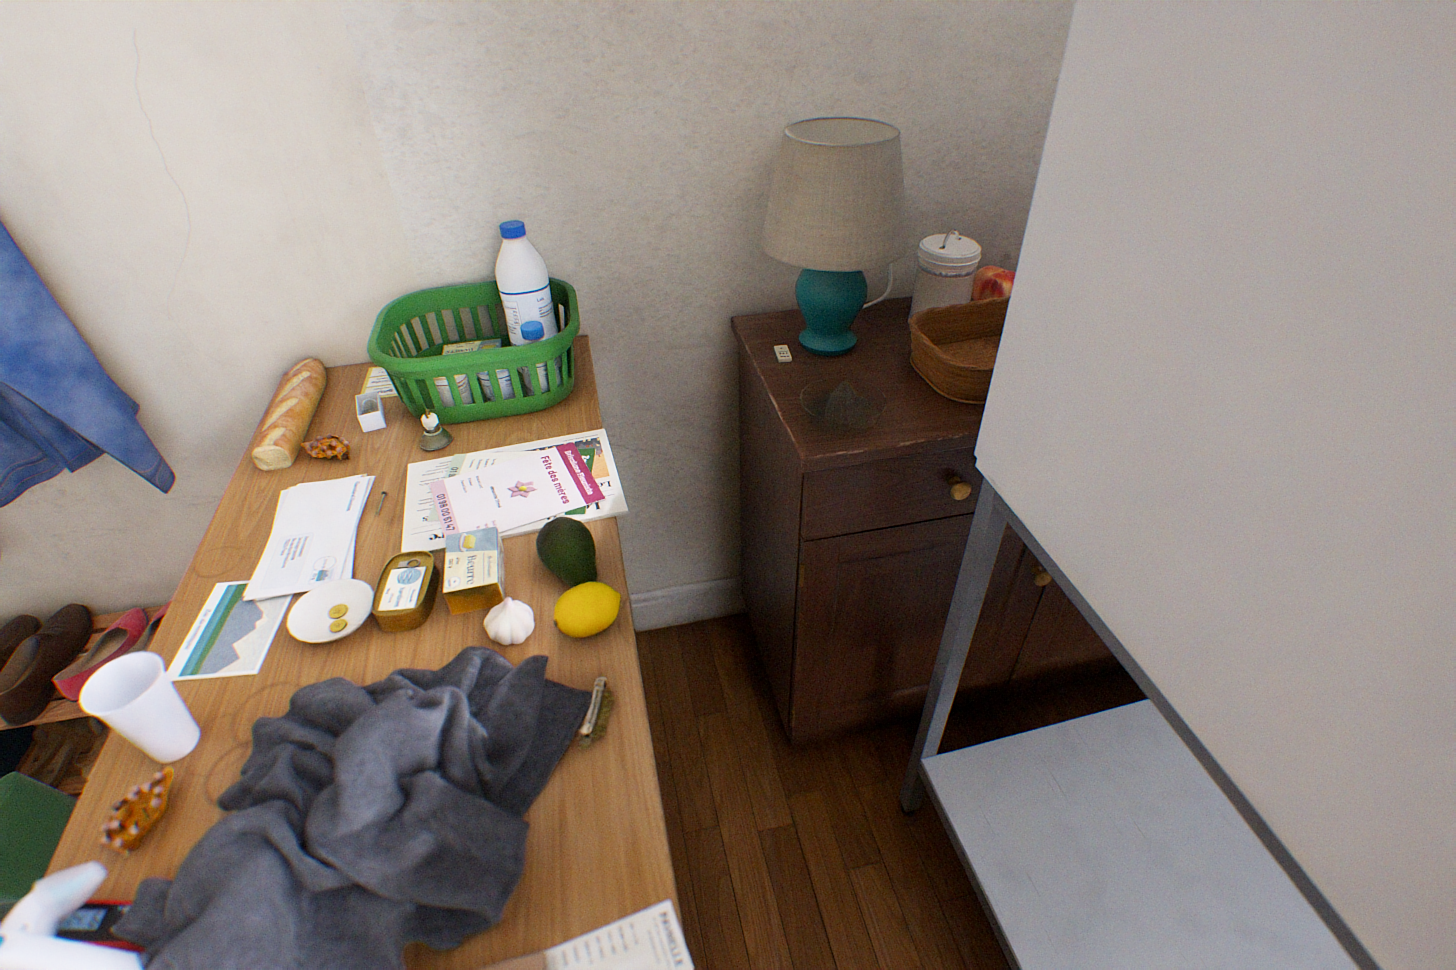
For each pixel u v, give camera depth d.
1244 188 0.509
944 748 1.626
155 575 1.489
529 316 1.185
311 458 1.082
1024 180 1.372
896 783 1.564
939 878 1.408
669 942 0.568
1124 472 0.683
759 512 1.488
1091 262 0.678
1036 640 1.515
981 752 1.368
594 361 1.413
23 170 1.010
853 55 1.171
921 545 1.246
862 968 1.288
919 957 1.300
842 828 1.490
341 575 0.882
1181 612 0.640
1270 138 0.482
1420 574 0.434
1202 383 0.577
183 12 0.946
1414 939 0.466
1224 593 0.589
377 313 1.262
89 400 1.107
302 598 0.832
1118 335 0.661
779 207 1.106
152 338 1.199
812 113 1.215
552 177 1.189
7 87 0.946
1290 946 1.088
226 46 0.981
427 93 1.074
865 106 1.226
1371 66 0.410
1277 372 0.510
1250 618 0.567
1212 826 1.242
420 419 1.145
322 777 0.647
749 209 1.294
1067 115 0.673
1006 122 1.294
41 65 0.941
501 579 0.853
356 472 1.053
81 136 1.003
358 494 1.002
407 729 0.630
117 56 0.957
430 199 1.167
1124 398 0.667
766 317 1.389
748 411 1.440
